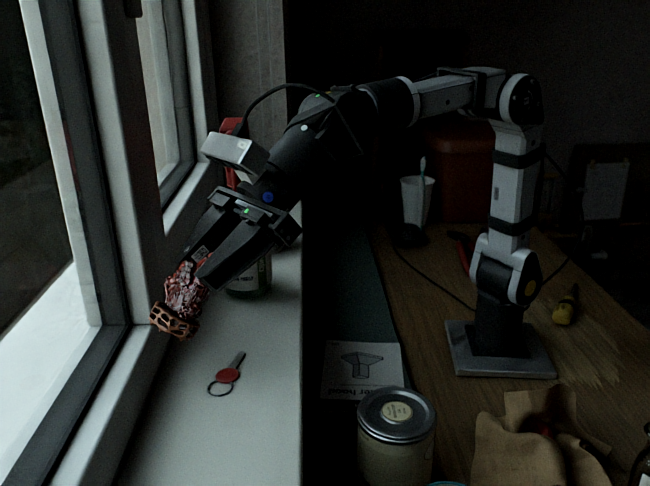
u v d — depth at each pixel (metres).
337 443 0.721
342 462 0.691
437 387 0.825
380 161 2.556
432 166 1.467
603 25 2.512
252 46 1.011
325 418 0.766
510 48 2.537
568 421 0.712
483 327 0.875
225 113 1.056
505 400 0.675
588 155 2.731
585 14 2.491
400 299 1.075
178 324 0.526
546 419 0.688
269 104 1.053
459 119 2.526
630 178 2.786
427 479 0.634
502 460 0.656
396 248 1.304
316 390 0.797
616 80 2.611
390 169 2.511
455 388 0.822
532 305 1.046
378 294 1.062
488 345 0.876
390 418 0.618
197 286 0.531
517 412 0.664
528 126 0.730
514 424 0.666
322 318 0.982
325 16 2.455
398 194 1.526
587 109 2.660
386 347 0.888
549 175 2.638
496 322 0.855
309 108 0.583
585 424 0.748
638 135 2.720
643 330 0.961
